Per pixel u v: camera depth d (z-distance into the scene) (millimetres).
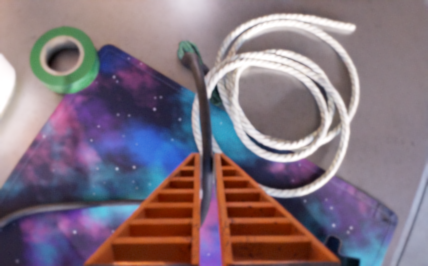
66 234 306
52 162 318
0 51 339
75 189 316
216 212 327
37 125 327
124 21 363
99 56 348
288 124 360
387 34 403
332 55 386
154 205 144
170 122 341
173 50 363
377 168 362
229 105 338
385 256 341
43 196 310
